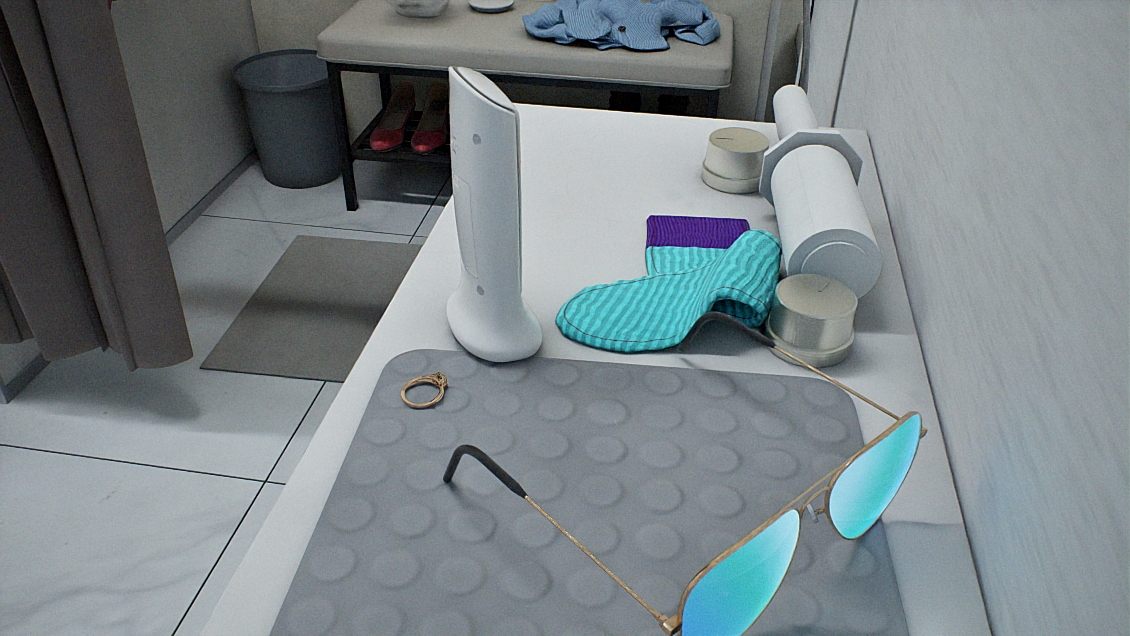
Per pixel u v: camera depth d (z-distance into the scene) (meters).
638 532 0.360
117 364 1.728
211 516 1.422
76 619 1.266
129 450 1.540
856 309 0.495
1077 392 0.285
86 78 1.232
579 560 0.349
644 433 0.407
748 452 0.398
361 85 2.419
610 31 1.910
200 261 2.030
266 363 1.726
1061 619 0.279
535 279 0.516
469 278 0.445
